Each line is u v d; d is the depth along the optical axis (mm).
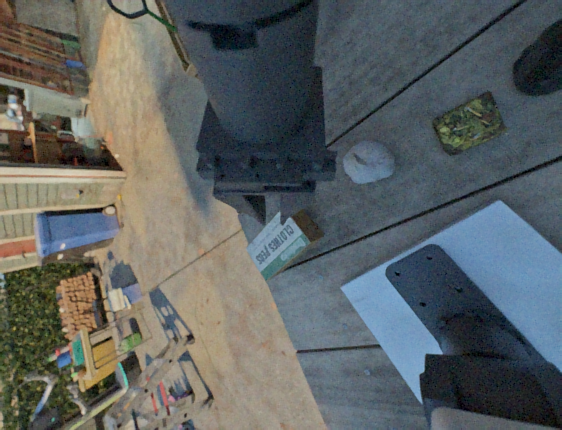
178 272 2280
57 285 4494
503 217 187
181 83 1973
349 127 284
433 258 213
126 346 2981
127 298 2897
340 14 1026
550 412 93
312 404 1303
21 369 3623
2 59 3286
